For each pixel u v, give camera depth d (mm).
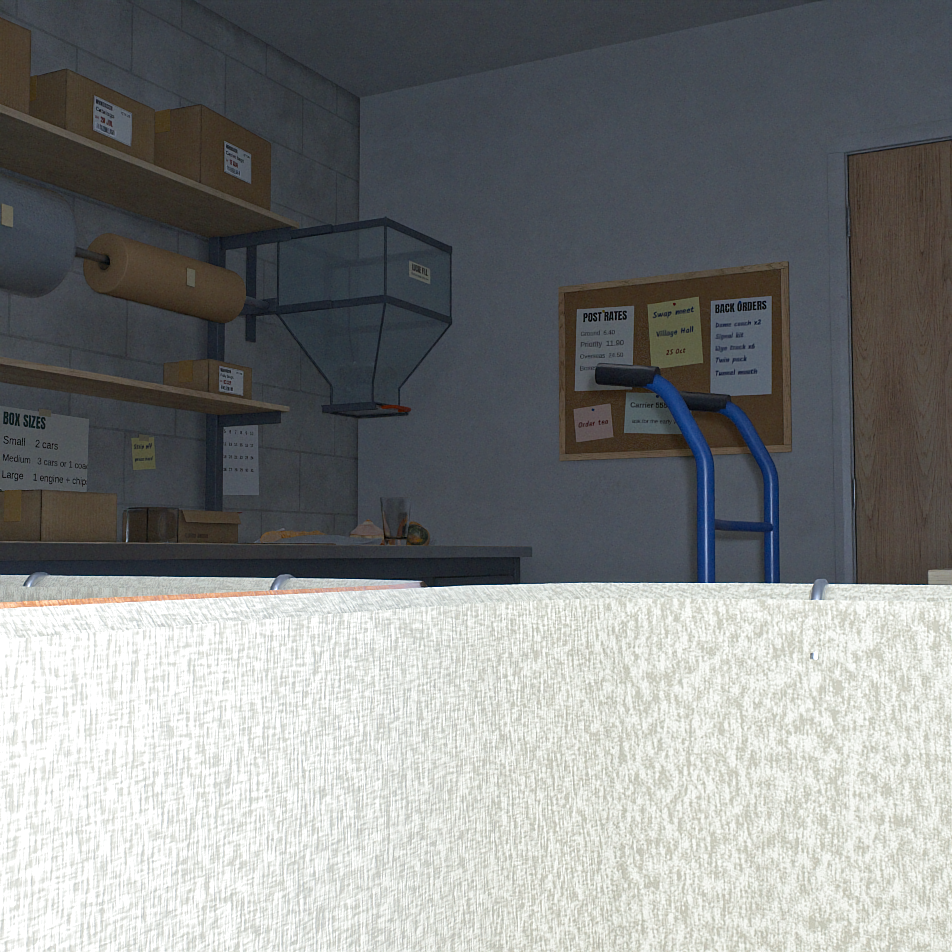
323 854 249
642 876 330
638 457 3892
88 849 194
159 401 3323
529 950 313
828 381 3639
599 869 330
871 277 3599
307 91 4213
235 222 3528
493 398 4169
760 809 330
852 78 3657
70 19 3264
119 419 3376
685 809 331
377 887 266
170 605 225
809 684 327
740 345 3761
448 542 4219
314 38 3984
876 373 3577
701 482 1681
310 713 247
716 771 332
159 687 209
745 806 331
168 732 210
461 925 294
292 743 241
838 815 321
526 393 4111
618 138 4005
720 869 329
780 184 3742
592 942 325
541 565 4048
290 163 4113
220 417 3653
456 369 4244
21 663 183
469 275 4241
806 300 3684
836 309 3626
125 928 200
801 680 328
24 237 2666
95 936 194
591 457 3968
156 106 3547
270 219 3497
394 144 4420
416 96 4387
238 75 3883
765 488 1992
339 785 255
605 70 4042
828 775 323
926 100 3553
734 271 3778
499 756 312
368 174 4466
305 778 244
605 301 3983
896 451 3538
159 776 208
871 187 3614
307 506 4135
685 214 3881
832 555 3604
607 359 3967
